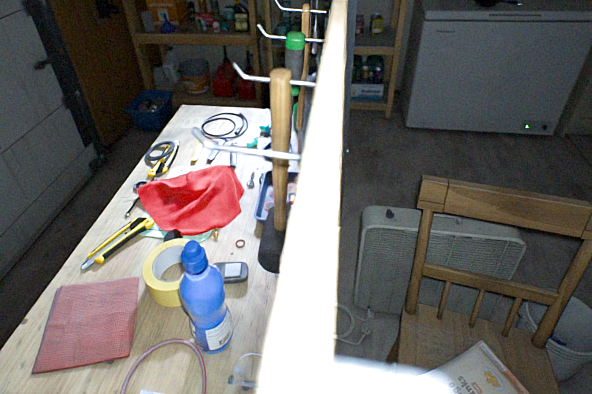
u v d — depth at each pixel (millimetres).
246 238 814
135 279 736
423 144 2524
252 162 1030
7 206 1803
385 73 3011
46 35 1975
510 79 2331
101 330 655
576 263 887
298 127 805
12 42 1777
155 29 2815
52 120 2053
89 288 725
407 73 2707
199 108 1288
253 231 829
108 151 2421
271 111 465
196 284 531
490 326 1073
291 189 901
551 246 1810
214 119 1218
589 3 2158
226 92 2956
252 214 871
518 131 2514
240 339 636
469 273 1000
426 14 2206
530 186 2150
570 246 1805
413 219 1300
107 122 2623
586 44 2143
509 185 2165
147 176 1003
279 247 558
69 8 2199
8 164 1794
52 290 732
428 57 2346
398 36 2464
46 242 1985
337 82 201
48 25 2004
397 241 1319
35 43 1910
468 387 914
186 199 913
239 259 770
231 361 608
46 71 1992
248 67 2951
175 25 2869
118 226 861
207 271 542
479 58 2293
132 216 884
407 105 2629
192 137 1145
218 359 612
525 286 962
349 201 2122
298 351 89
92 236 840
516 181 2189
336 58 227
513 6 2182
